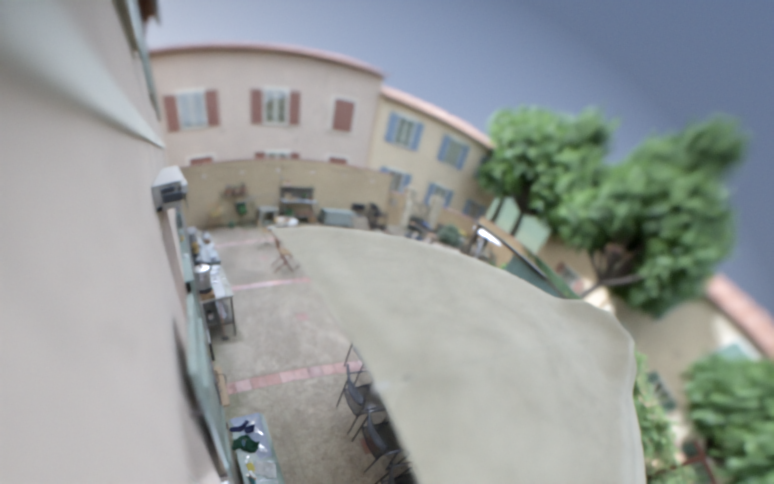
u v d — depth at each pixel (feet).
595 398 1.548
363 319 2.862
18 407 0.421
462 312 2.517
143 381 1.502
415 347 2.576
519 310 2.178
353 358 12.139
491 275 2.395
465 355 2.304
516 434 2.039
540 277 5.334
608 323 1.231
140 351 1.524
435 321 2.616
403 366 2.526
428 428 2.316
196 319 3.461
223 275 10.809
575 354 1.705
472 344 2.342
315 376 11.685
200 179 13.310
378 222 20.129
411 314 2.754
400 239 3.024
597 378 1.537
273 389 11.407
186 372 3.905
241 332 12.718
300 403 11.160
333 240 3.527
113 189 0.918
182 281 8.346
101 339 0.926
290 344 12.393
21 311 0.398
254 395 11.298
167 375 2.321
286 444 10.507
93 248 0.791
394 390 2.483
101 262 0.904
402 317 2.779
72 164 0.388
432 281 2.785
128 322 1.326
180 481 1.972
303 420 10.876
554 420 1.842
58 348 0.596
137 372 1.403
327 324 13.011
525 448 1.980
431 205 16.718
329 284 3.192
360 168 13.187
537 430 1.938
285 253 14.423
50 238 0.443
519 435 2.025
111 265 1.045
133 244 1.513
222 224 18.896
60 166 0.326
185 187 2.687
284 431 10.700
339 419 10.909
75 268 0.655
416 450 2.297
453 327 2.512
